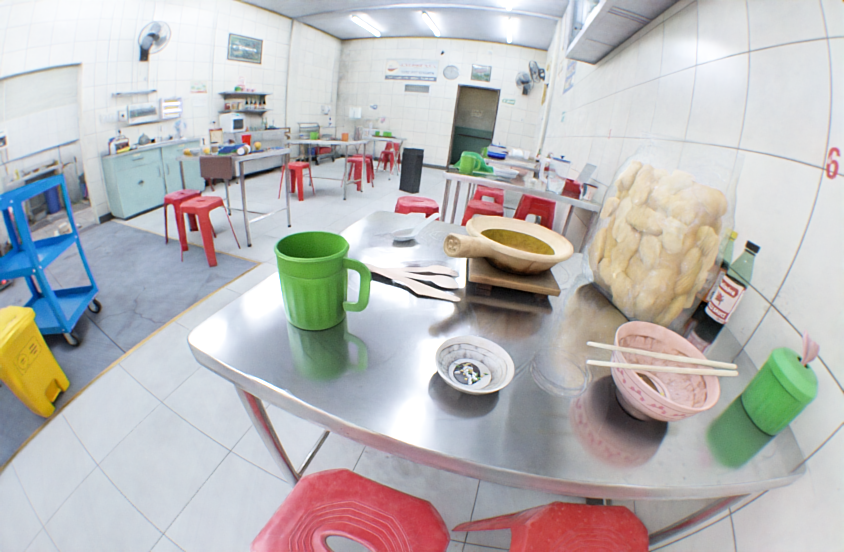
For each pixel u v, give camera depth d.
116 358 0.989
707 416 0.226
